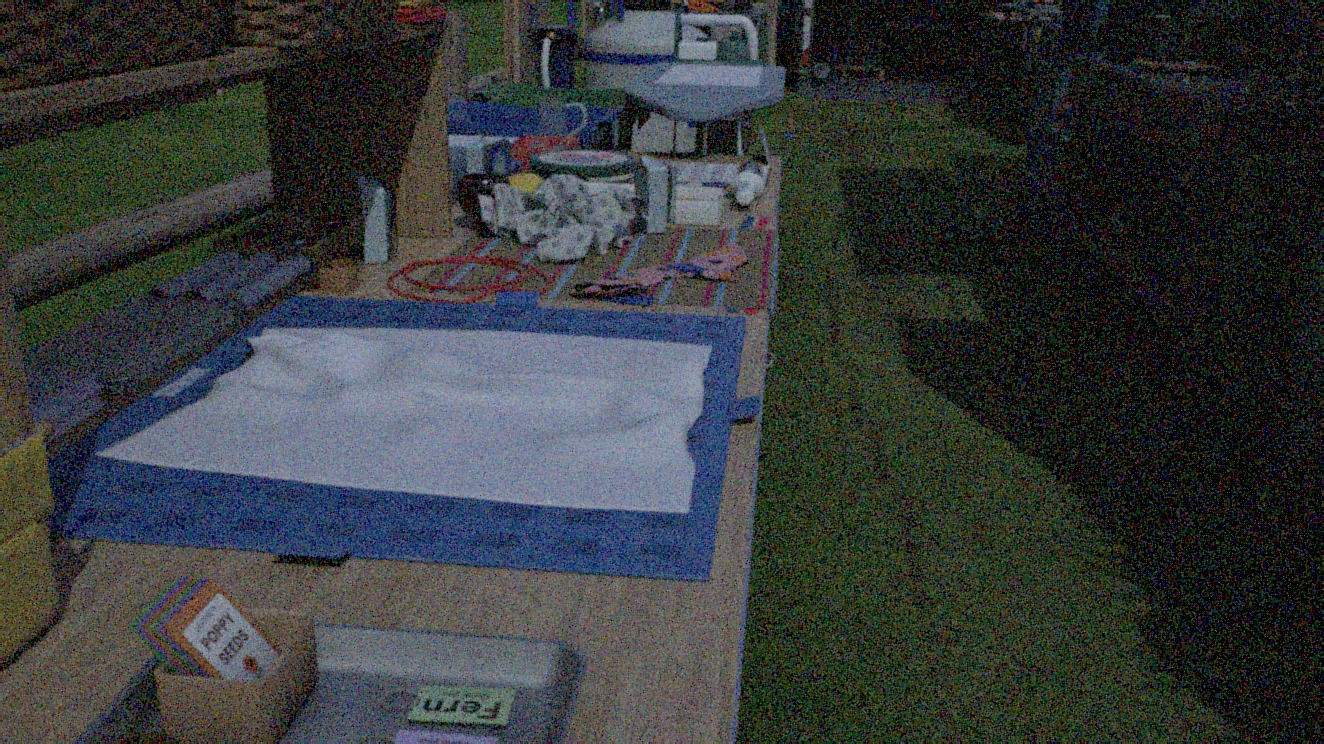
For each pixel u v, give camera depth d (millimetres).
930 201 6329
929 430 3237
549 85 3737
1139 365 3827
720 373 1282
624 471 1032
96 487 982
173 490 980
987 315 4327
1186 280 3634
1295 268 2506
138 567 867
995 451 3132
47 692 721
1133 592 2446
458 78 3545
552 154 2249
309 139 1835
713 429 1131
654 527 935
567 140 2561
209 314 1376
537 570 874
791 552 2578
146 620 662
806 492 2868
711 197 2104
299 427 1111
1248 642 2256
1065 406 3460
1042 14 8329
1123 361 3862
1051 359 3865
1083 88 4348
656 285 1627
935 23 13608
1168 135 3348
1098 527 2699
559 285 1617
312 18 1218
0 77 810
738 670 764
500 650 737
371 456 1051
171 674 671
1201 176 4431
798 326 4145
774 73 3264
